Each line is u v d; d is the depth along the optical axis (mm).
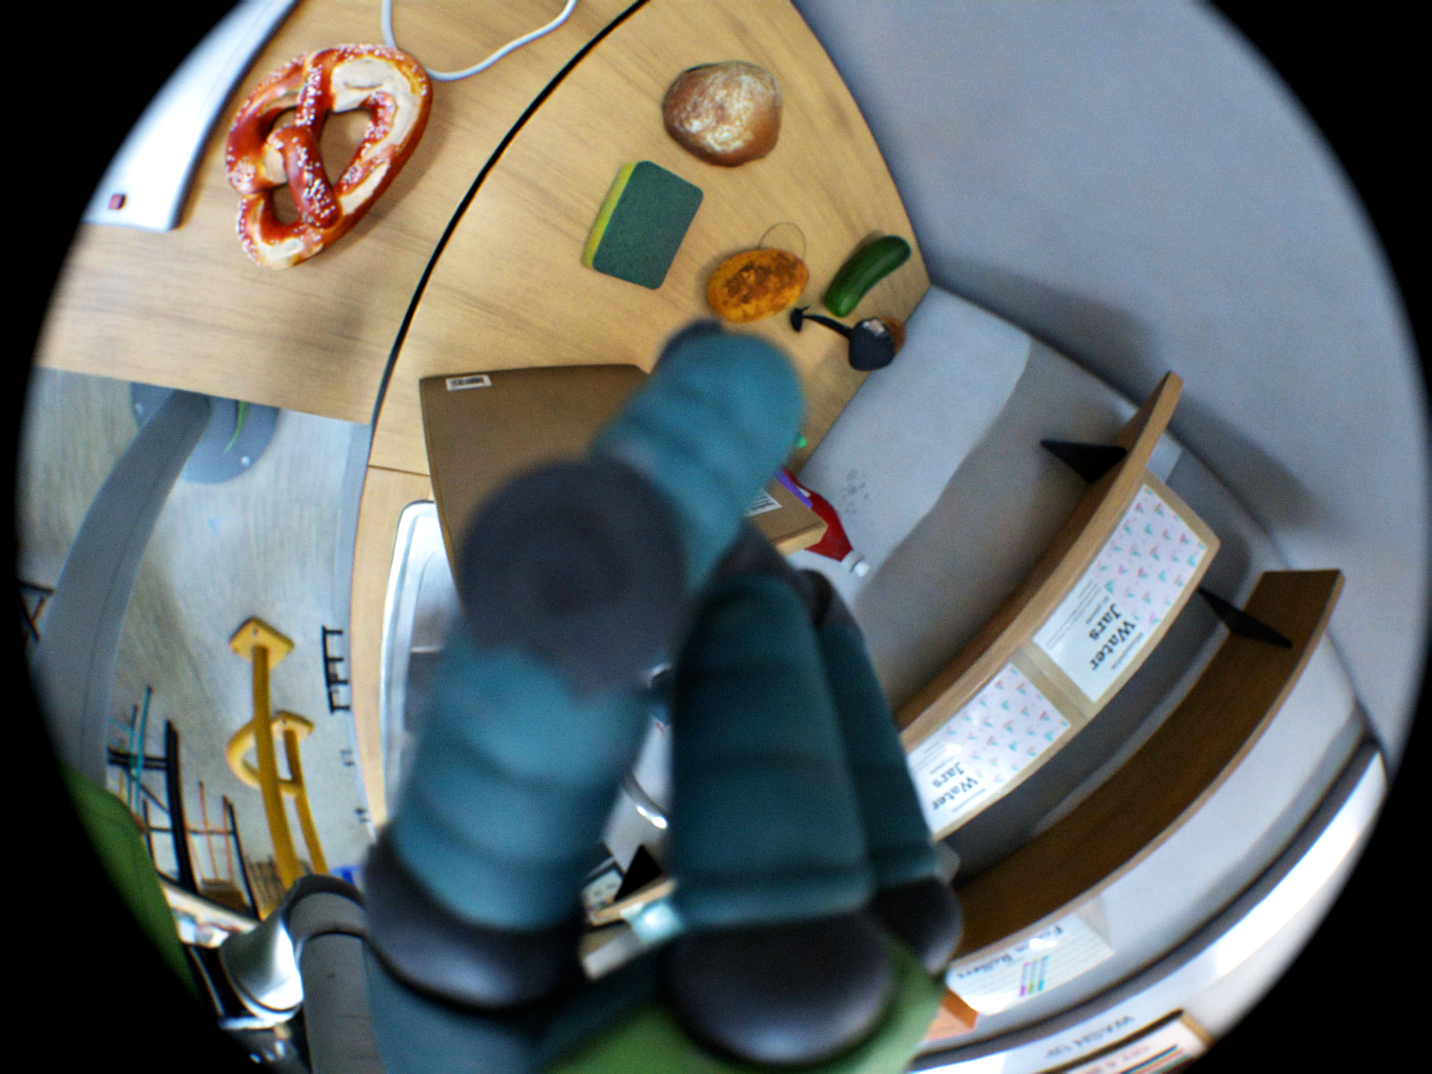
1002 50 109
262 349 134
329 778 1412
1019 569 484
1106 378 411
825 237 390
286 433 664
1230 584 272
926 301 587
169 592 436
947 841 479
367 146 96
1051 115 140
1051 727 306
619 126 200
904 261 416
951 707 356
